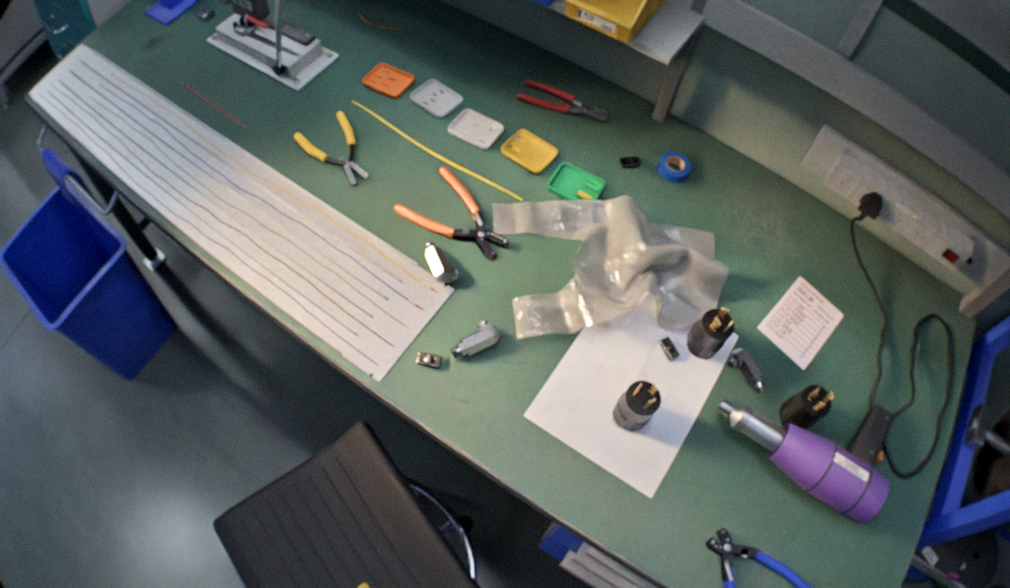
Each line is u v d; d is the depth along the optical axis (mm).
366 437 1007
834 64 835
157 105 1086
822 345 951
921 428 894
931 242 911
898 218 924
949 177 895
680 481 836
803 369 929
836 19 831
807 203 1085
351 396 1678
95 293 1314
